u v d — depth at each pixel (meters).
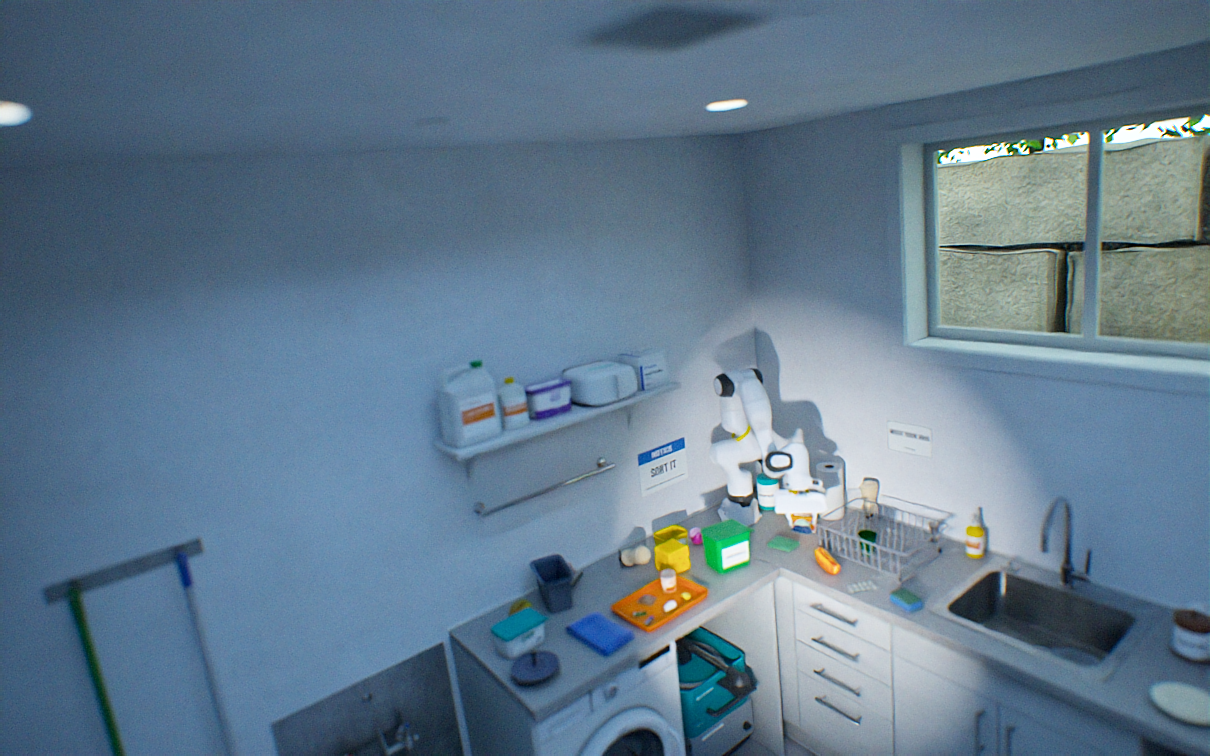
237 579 2.192
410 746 2.524
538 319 2.753
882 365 2.971
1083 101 2.185
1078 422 2.407
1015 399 2.560
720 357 3.382
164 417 2.032
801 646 2.869
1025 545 2.645
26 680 1.906
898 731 2.563
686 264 3.190
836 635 2.704
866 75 1.821
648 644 2.420
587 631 2.496
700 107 2.125
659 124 2.485
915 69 1.807
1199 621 2.029
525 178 2.657
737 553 2.821
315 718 2.380
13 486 1.846
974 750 2.326
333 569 2.369
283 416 2.226
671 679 2.602
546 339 2.784
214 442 2.116
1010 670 2.120
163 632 2.085
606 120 2.194
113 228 1.916
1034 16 1.297
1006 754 2.187
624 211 2.951
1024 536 2.641
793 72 1.647
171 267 2.005
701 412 3.341
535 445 2.803
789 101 2.214
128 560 2.012
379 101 1.429
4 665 1.875
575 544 2.971
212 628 2.164
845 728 2.770
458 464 2.609
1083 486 2.438
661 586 2.771
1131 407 2.271
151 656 2.073
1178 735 1.803
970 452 2.741
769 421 2.950
